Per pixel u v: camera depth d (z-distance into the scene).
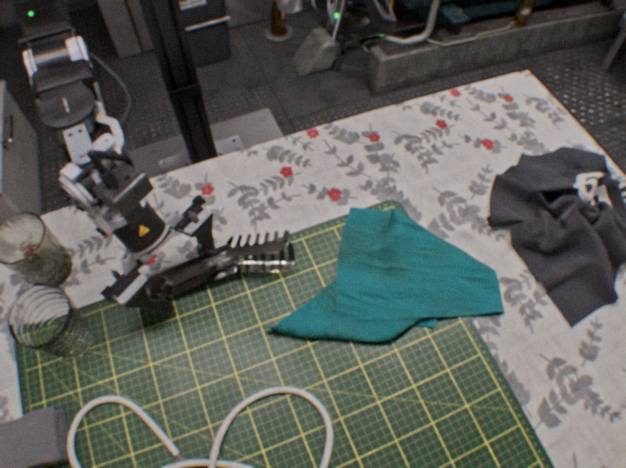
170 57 0.726
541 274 0.610
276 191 0.690
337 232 0.649
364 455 0.493
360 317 0.576
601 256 0.581
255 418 0.515
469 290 0.595
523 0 1.814
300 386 0.535
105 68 0.578
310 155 0.728
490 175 0.710
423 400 0.525
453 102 0.799
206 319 0.579
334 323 0.568
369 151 0.734
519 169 0.688
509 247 0.640
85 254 0.631
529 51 2.085
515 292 0.602
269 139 1.169
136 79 2.006
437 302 0.580
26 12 0.499
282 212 0.670
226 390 0.531
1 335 0.563
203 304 0.590
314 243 0.639
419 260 0.610
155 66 2.053
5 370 0.538
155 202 0.679
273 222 0.661
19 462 0.452
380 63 1.788
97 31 2.227
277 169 0.713
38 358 0.546
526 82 0.836
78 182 0.436
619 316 0.581
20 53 2.154
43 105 0.460
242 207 0.675
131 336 0.565
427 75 1.953
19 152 1.547
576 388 0.530
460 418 0.513
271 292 0.600
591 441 0.495
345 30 0.536
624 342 0.560
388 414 0.517
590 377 0.537
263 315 0.583
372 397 0.528
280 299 0.595
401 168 0.715
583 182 0.649
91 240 0.643
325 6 0.548
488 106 0.796
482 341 0.563
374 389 0.533
